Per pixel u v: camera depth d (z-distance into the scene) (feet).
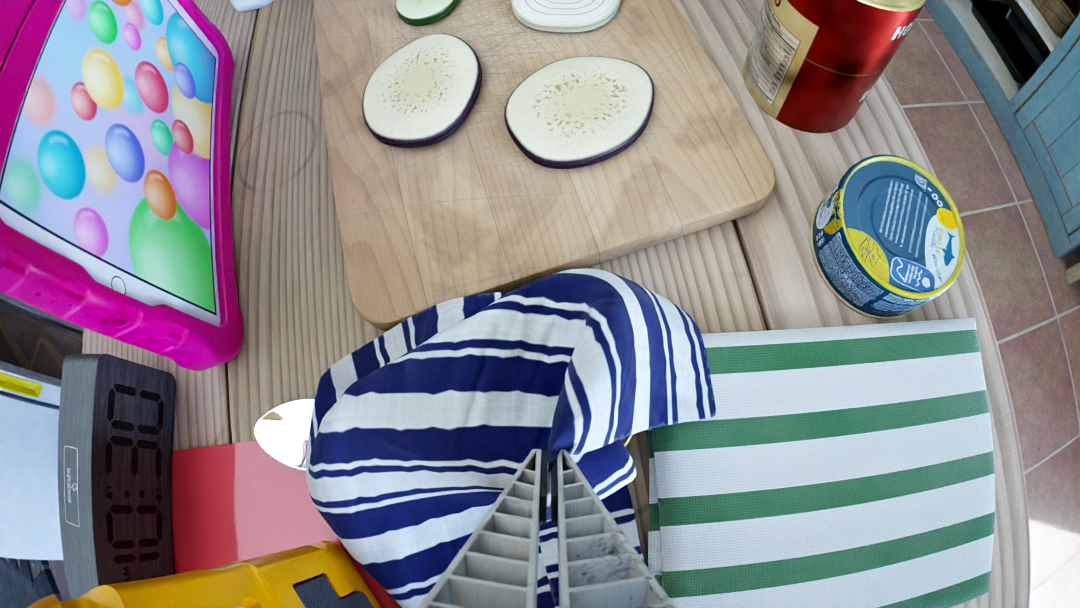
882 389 0.767
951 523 0.688
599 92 0.920
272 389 0.898
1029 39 3.860
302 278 0.958
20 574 2.577
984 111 4.095
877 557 0.689
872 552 0.693
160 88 0.813
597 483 0.617
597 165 0.910
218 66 1.082
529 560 0.352
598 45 0.991
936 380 0.762
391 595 0.730
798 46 0.788
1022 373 3.349
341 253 0.966
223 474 0.854
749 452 0.762
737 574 0.709
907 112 4.127
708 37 1.054
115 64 0.662
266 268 0.971
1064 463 3.047
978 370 0.760
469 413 0.686
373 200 0.925
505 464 0.684
